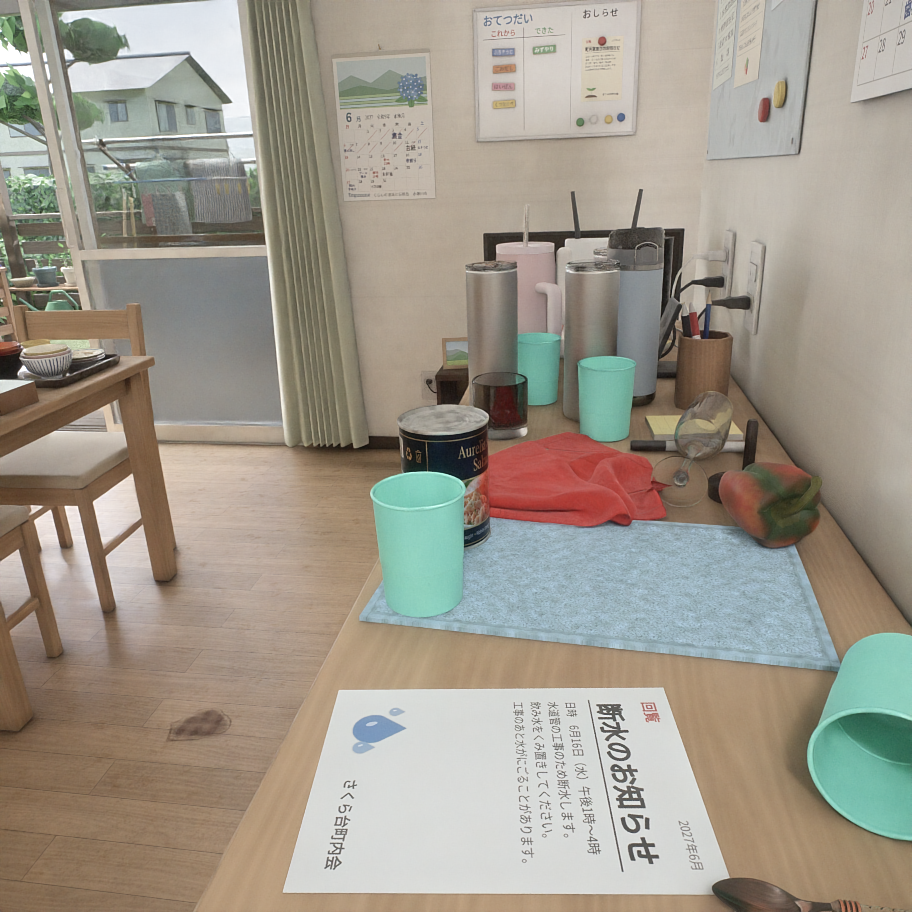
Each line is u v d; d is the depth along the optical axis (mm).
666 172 3052
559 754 462
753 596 615
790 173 954
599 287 991
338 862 394
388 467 3437
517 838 405
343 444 3613
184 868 1463
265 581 2500
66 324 2526
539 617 597
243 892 380
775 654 541
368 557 2632
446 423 698
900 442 613
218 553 2701
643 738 472
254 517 2978
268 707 1902
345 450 3672
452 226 3258
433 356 3475
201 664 2082
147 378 2550
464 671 542
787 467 675
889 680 408
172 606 2373
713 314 1479
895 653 436
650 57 2919
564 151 3084
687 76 2922
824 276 813
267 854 401
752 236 1158
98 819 1584
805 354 875
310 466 3485
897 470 618
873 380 672
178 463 3584
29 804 1630
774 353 1013
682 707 498
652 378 1109
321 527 2871
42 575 2068
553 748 466
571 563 677
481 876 383
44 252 5801
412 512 564
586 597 622
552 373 1135
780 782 435
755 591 622
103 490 2318
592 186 3114
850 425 726
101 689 1994
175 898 1403
